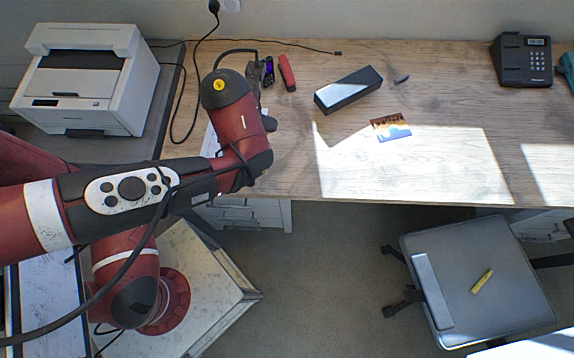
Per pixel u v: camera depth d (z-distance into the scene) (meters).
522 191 0.925
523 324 1.026
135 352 0.875
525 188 0.929
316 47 1.178
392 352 1.396
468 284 1.075
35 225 0.308
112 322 0.637
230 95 0.465
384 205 1.684
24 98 0.923
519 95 1.071
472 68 1.124
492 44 1.136
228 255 1.586
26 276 0.458
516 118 1.032
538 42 1.082
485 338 1.020
